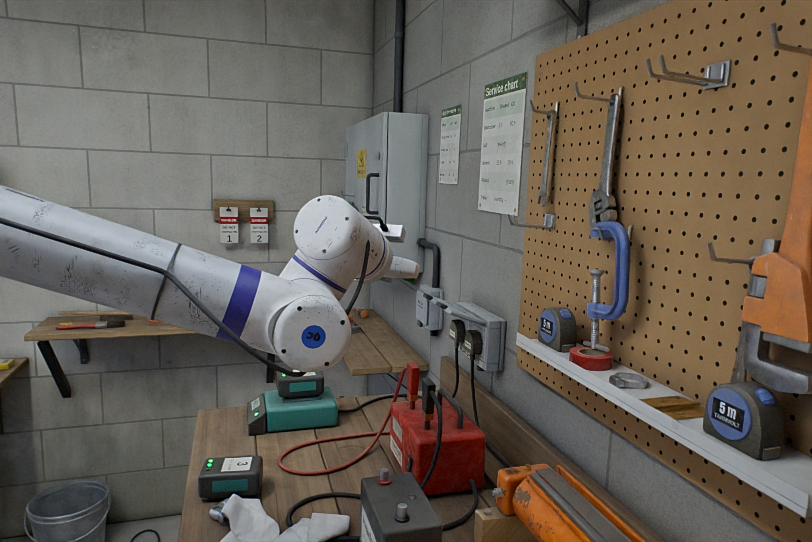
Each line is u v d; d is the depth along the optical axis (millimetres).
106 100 2210
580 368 808
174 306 672
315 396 1395
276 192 2445
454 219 1592
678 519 801
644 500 867
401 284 2116
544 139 1078
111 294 656
